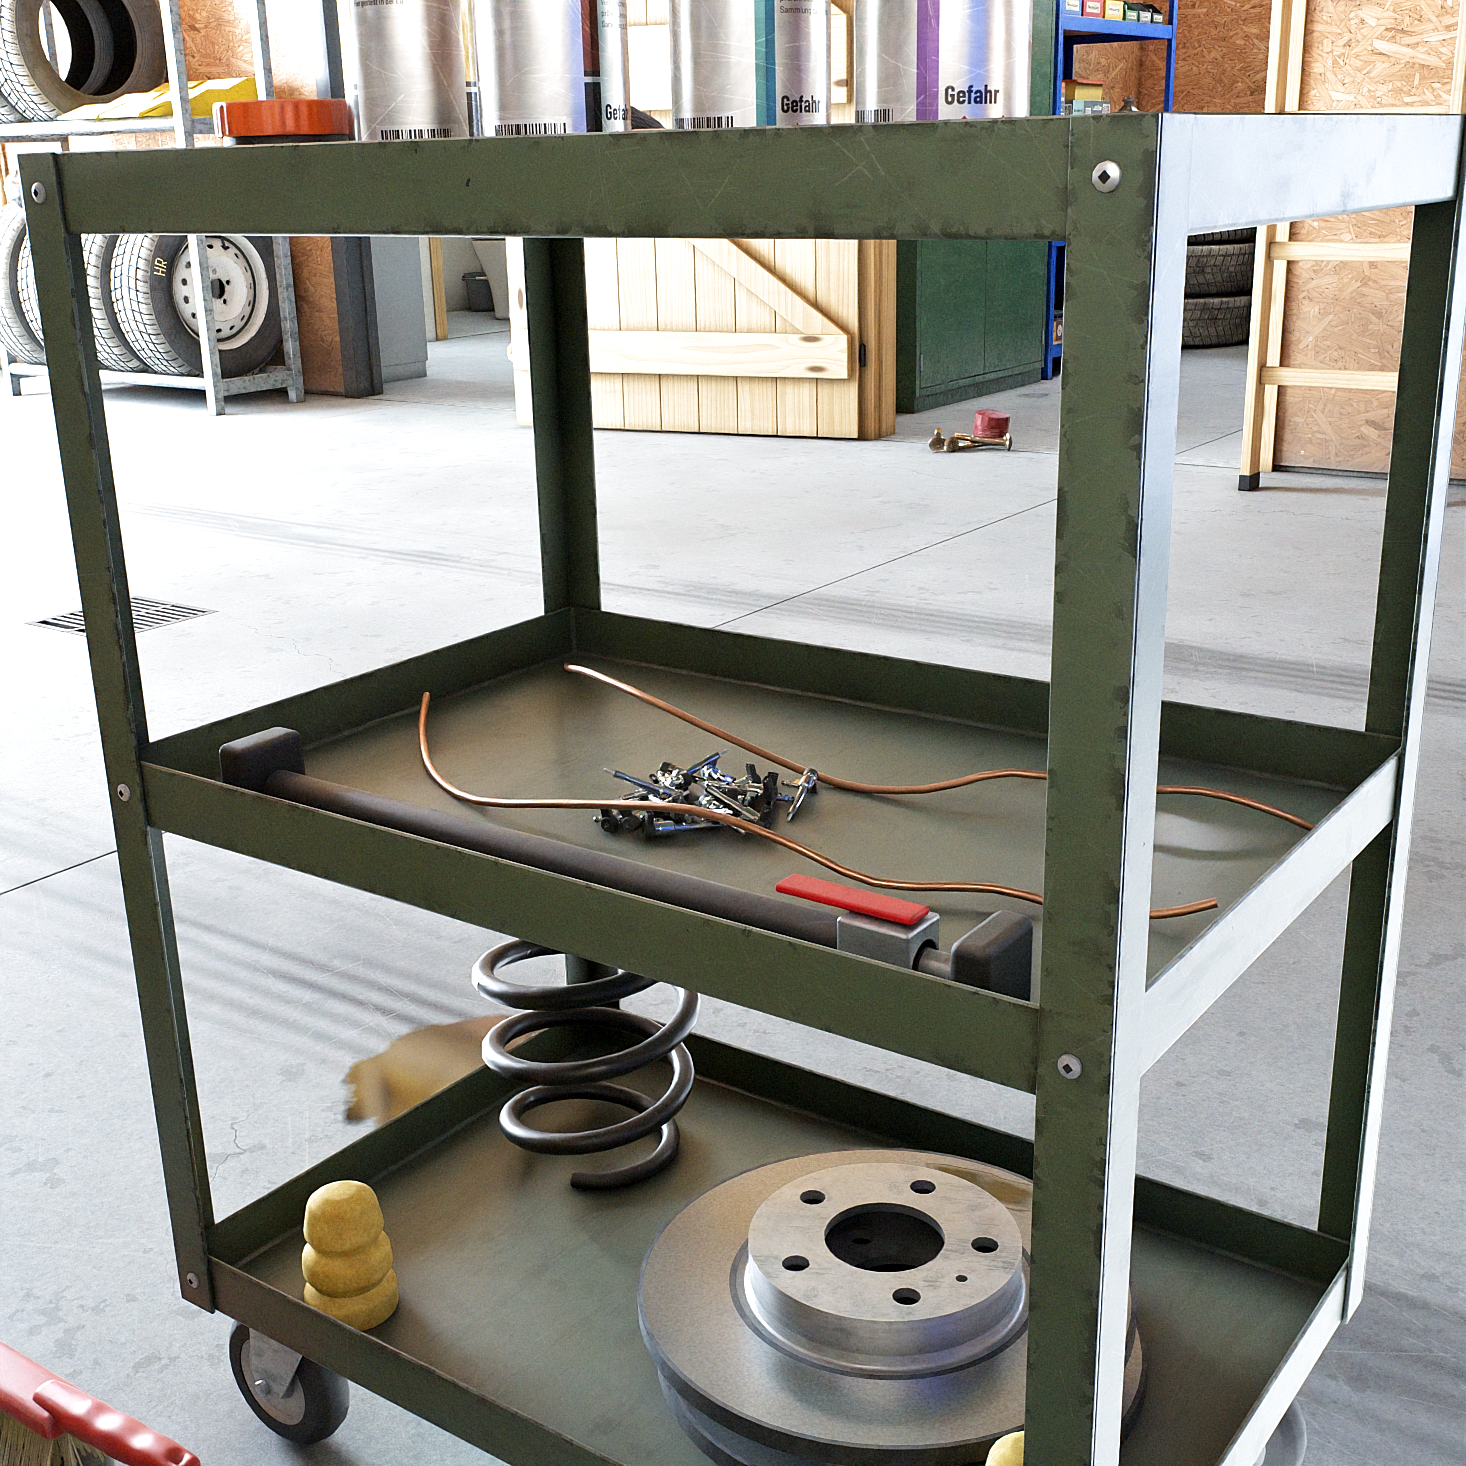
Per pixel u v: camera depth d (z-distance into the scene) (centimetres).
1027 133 57.7
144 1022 103.5
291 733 96.6
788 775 102.8
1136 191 55.8
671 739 109.7
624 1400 99.2
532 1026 125.4
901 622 312.4
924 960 73.1
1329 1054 161.5
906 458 477.2
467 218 72.6
